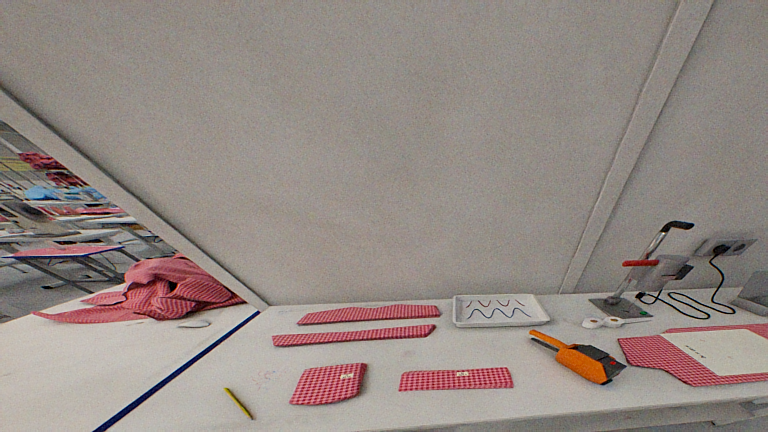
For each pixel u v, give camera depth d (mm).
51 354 758
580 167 624
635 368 607
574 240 823
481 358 638
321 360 628
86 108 452
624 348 668
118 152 511
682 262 625
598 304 906
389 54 431
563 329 765
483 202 679
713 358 630
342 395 515
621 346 677
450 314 846
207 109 468
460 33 418
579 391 540
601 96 507
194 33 392
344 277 867
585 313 857
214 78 435
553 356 647
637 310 865
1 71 406
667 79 488
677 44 448
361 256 796
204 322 910
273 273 822
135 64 413
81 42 389
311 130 510
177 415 481
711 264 897
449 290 979
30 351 771
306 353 653
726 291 1034
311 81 450
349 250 772
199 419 473
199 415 481
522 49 440
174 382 558
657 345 681
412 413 487
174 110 465
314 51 420
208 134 500
